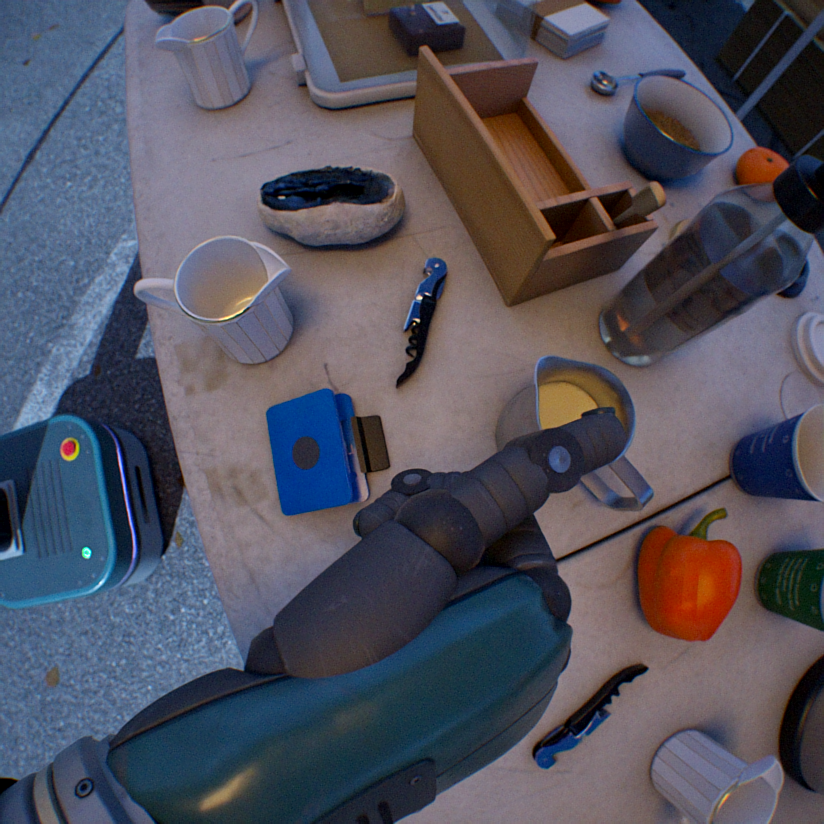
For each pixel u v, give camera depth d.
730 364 0.383
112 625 0.956
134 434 1.053
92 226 1.159
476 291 0.377
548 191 0.395
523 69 0.354
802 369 0.389
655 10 1.573
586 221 0.335
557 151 0.384
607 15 0.483
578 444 0.111
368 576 0.086
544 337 0.373
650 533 0.329
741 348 0.387
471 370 0.363
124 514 0.840
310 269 0.371
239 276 0.326
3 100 1.257
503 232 0.324
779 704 0.322
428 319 0.357
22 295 1.103
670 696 0.320
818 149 1.310
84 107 1.255
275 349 0.342
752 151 0.398
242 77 0.386
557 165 0.395
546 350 0.371
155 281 0.263
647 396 0.370
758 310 0.398
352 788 0.067
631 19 0.487
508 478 0.103
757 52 1.327
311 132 0.402
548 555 0.104
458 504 0.098
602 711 0.307
